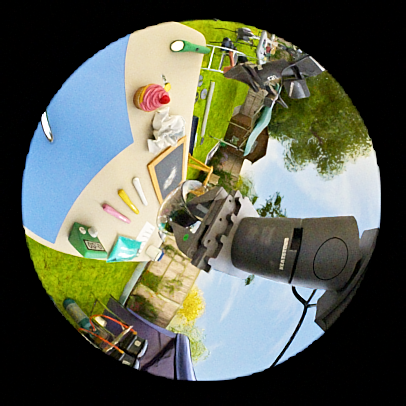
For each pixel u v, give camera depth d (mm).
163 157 339
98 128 61
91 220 167
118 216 246
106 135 76
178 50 70
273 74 102
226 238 85
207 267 77
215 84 1400
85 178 74
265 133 4190
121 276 1621
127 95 108
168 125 254
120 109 71
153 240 656
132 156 224
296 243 55
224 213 93
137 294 2233
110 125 73
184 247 88
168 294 2478
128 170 235
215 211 97
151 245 633
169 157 380
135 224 377
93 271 790
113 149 96
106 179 179
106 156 92
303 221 55
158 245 820
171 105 231
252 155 5194
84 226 143
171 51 73
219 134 3998
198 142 2492
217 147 4770
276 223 70
